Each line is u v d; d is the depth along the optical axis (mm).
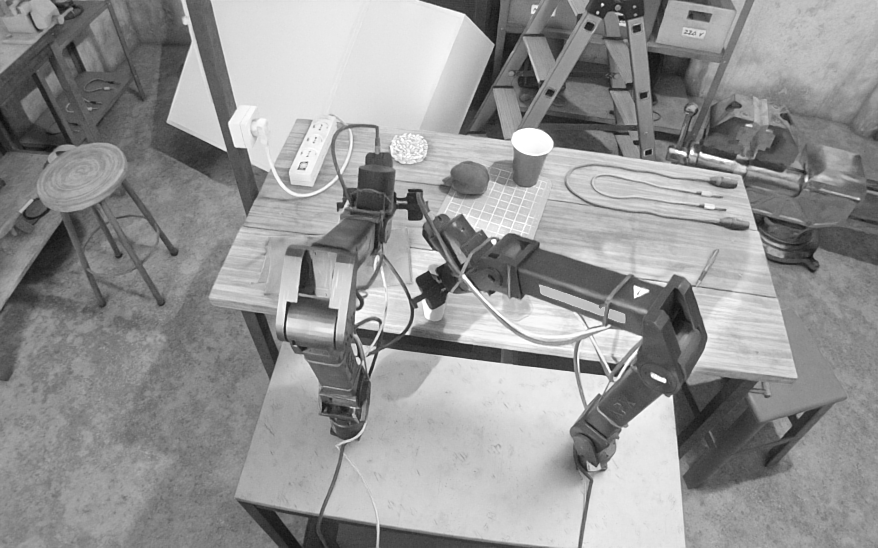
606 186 1362
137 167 2508
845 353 1957
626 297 654
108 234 2050
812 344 1454
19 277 1839
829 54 2605
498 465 960
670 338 620
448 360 1085
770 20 2540
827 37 2541
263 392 1838
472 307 1136
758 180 2092
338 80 1998
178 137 2641
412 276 1181
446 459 965
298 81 2065
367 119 1967
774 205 2131
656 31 2275
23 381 1824
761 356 1073
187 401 1808
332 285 670
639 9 1543
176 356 1910
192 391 1831
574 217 1295
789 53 2647
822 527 1571
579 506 915
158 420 1762
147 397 1810
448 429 999
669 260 1222
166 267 2149
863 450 1722
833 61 2628
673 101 2701
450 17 1822
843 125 2864
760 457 1714
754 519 1592
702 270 1207
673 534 884
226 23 2179
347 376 807
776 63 2704
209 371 1879
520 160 1281
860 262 2240
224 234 2258
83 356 1895
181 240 2236
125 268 2143
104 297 2055
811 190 1996
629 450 976
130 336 1953
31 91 2437
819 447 1731
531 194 1334
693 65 2813
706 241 1260
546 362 1644
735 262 1223
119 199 2378
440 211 1293
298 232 1252
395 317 1118
